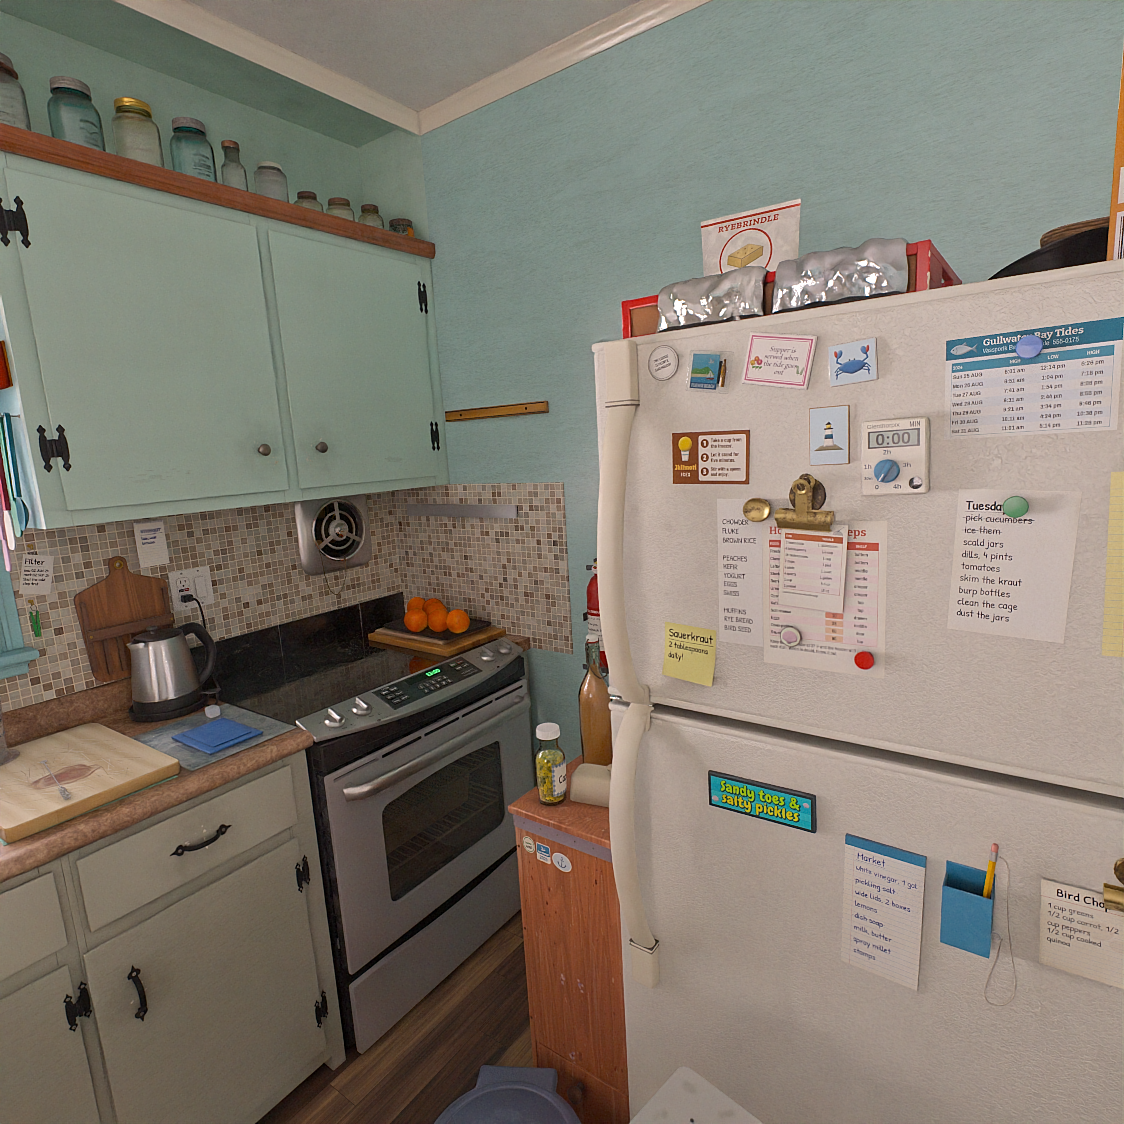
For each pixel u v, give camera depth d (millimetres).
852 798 822
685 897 996
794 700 843
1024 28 1243
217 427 1661
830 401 757
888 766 789
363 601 2428
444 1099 1614
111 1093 1277
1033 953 733
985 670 713
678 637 925
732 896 947
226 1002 1449
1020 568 678
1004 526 680
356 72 1853
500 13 1637
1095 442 627
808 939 890
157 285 1533
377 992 1742
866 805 813
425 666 1982
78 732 1572
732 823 927
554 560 2108
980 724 725
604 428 937
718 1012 997
